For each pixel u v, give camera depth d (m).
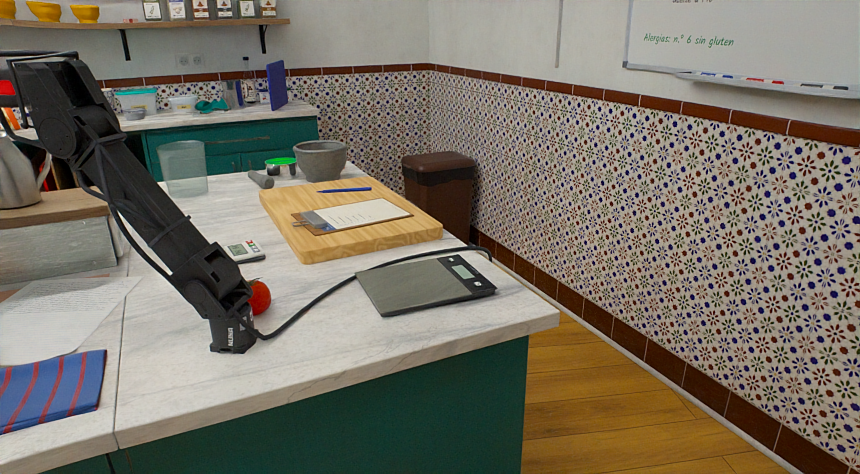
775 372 1.764
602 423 1.991
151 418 0.671
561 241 2.688
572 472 1.777
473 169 3.229
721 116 1.776
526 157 2.834
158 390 0.723
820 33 1.462
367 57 3.496
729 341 1.909
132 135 3.040
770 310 1.745
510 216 3.075
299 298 0.961
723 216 1.846
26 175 1.009
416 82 3.688
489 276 1.037
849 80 1.421
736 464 1.792
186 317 0.903
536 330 0.903
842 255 1.513
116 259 1.094
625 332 2.386
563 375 2.259
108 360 0.787
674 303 2.110
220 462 0.769
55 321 0.887
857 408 1.553
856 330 1.515
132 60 2.944
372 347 0.815
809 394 1.669
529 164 2.821
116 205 0.717
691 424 1.978
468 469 0.999
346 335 0.847
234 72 3.178
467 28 3.160
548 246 2.794
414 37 3.584
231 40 3.126
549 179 2.689
